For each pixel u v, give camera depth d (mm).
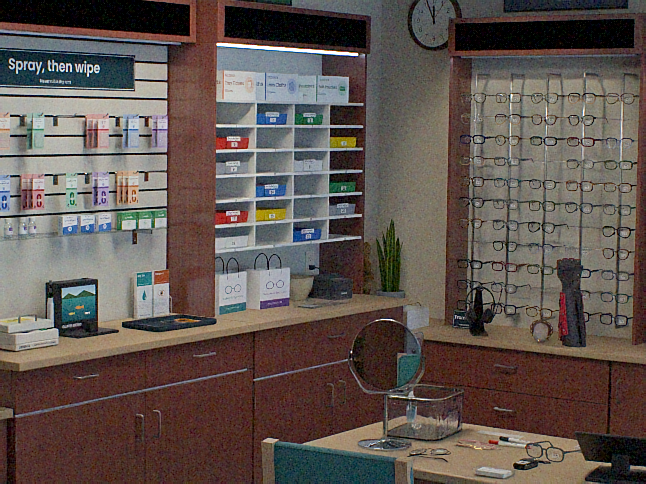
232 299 6430
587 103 6806
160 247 6352
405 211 7647
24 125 5682
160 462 5712
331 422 6621
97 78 5982
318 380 6522
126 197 6073
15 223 5678
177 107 6312
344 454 3797
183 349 5782
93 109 5979
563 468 4365
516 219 7238
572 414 6624
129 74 6130
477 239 7371
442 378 7009
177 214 6347
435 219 7545
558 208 7102
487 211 7329
